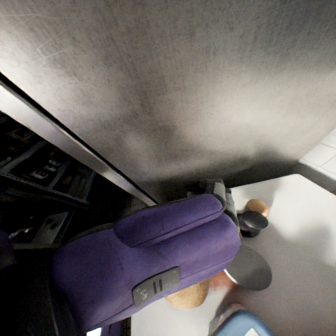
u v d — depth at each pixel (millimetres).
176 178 426
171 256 94
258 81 196
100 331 563
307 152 414
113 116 207
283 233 273
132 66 156
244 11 132
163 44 144
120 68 156
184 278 105
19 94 167
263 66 179
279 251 252
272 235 275
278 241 265
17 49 130
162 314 227
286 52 169
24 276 72
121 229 95
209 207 111
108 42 136
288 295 208
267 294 215
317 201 304
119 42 137
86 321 73
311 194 320
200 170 405
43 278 71
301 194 326
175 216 103
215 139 292
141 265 86
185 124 243
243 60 169
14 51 131
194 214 106
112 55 145
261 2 129
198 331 203
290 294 208
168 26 133
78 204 1408
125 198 1486
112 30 129
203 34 142
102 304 75
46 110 200
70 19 119
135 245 89
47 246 975
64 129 220
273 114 256
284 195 335
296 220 285
